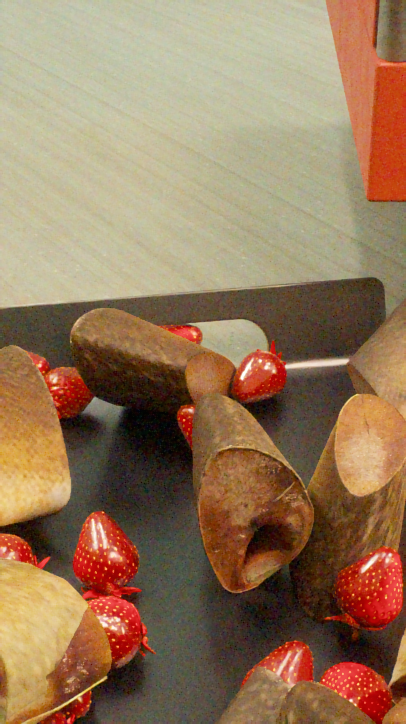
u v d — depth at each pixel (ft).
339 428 1.865
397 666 1.572
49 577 1.554
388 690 1.555
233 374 2.253
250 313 2.333
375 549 1.703
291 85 3.829
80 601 1.542
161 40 4.248
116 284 2.701
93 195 3.115
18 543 1.775
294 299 2.343
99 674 1.525
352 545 1.739
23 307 2.278
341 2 2.683
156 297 2.309
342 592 1.679
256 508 1.718
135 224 2.965
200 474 1.645
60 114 3.624
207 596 1.816
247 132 3.484
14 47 4.197
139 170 3.253
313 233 2.914
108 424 2.204
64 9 4.599
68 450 2.136
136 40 4.251
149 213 3.019
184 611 1.789
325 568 1.756
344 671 1.554
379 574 1.664
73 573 1.862
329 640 1.735
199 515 1.676
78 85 3.847
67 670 1.479
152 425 2.200
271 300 2.338
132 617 1.657
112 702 1.639
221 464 1.634
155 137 3.457
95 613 1.635
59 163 3.300
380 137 2.054
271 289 2.337
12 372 1.964
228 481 1.661
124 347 2.029
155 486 2.046
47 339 2.286
